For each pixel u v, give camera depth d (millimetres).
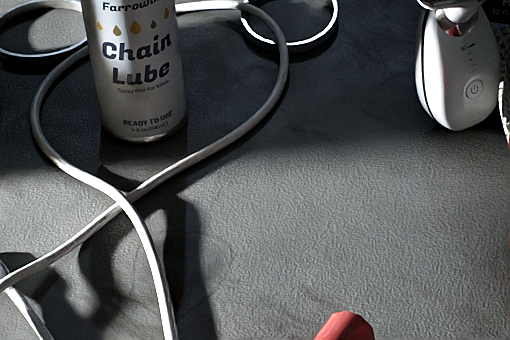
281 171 747
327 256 698
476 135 760
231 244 707
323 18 848
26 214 732
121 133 764
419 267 689
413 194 728
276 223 717
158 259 694
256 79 807
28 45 843
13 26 859
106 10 702
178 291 685
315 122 776
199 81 808
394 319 664
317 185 737
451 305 669
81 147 770
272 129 773
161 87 743
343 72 808
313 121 776
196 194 736
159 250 707
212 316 671
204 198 734
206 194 736
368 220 715
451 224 710
